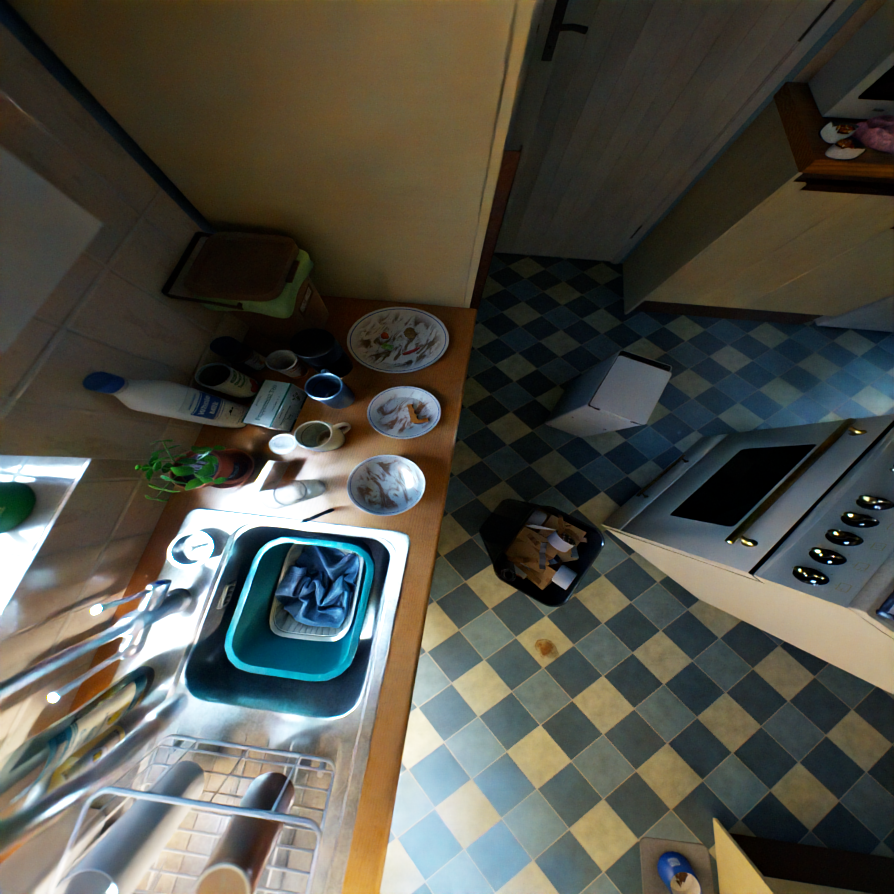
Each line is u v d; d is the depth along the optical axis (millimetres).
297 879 393
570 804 1056
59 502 396
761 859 961
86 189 359
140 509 501
